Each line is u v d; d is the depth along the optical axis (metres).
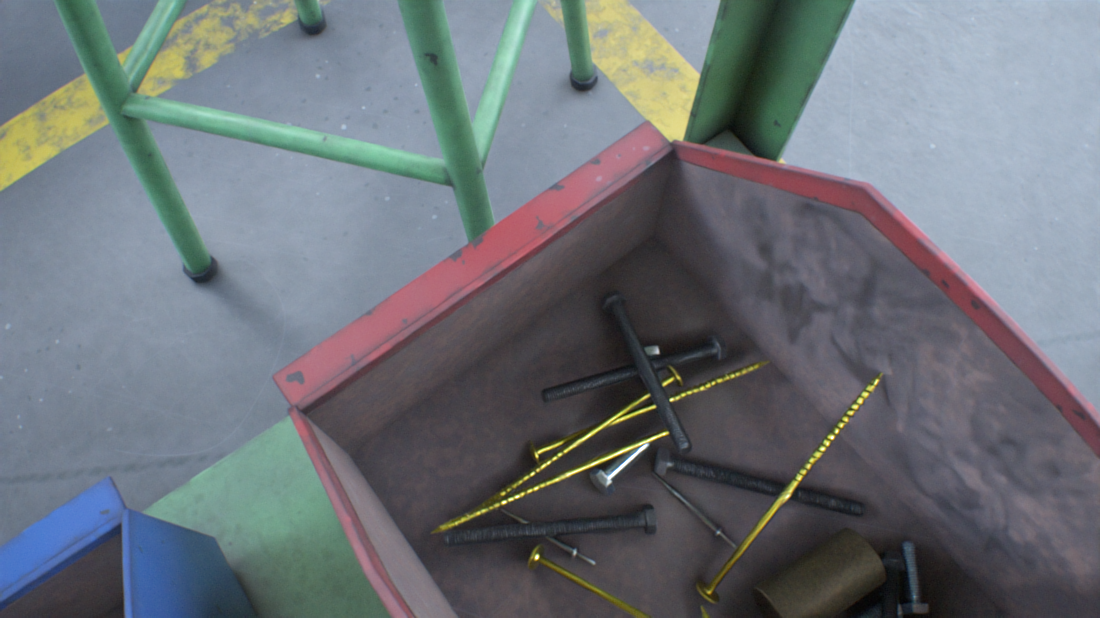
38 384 0.674
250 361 0.681
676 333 0.444
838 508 0.401
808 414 0.426
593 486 0.412
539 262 0.384
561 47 0.806
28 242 0.727
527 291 0.404
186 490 0.429
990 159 0.752
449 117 0.434
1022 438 0.296
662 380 0.416
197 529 0.422
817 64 0.420
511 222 0.373
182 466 0.647
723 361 0.438
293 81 0.792
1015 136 0.762
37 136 0.771
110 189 0.747
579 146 0.761
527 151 0.760
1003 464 0.316
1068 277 0.705
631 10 0.822
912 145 0.758
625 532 0.404
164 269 0.715
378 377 0.364
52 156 0.762
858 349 0.357
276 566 0.414
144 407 0.666
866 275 0.320
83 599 0.358
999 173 0.746
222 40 0.812
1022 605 0.362
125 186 0.748
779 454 0.418
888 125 0.767
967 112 0.773
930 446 0.355
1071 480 0.283
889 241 0.295
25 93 0.793
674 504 0.409
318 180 0.749
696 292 0.454
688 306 0.450
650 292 0.454
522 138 0.765
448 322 0.368
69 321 0.696
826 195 0.311
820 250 0.336
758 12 0.418
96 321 0.696
